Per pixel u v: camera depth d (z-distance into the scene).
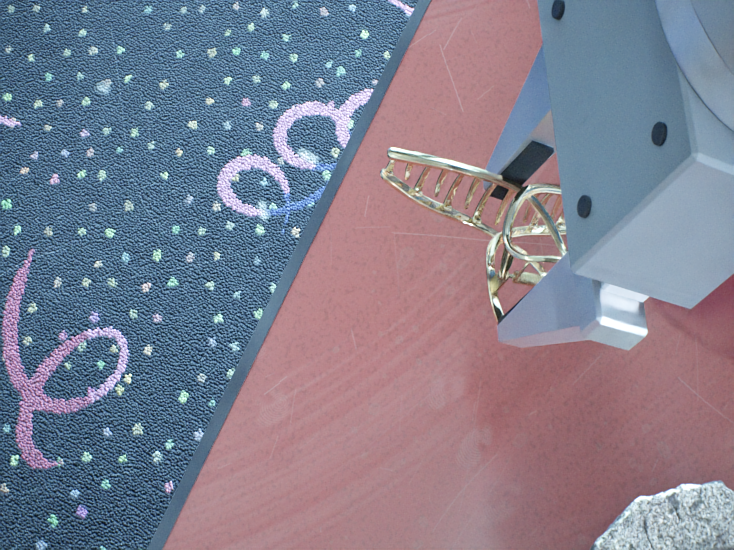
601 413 0.599
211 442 0.591
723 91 0.455
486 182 0.591
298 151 1.539
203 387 1.430
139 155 1.534
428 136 0.651
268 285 1.475
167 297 1.468
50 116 1.553
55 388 1.427
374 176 0.642
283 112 1.558
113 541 1.365
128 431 1.410
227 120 1.553
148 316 1.460
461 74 0.665
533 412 0.599
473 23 0.676
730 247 0.492
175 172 1.527
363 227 0.632
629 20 0.489
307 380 0.603
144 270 1.480
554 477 0.588
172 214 1.507
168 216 1.506
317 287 0.620
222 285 1.475
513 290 0.621
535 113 0.564
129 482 1.389
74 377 1.432
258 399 0.600
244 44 1.592
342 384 0.603
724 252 0.494
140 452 1.402
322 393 0.601
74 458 1.398
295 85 1.572
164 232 1.498
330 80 1.575
